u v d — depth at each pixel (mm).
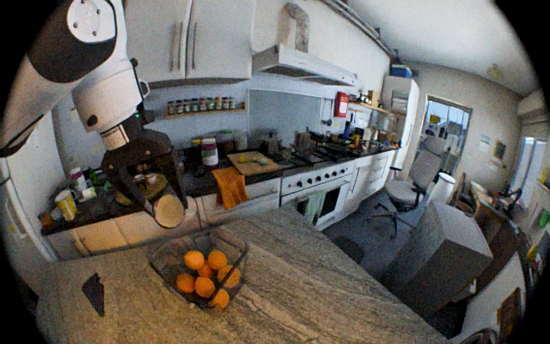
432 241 618
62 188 436
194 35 551
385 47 1717
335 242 1005
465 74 1191
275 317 368
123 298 296
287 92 1389
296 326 343
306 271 522
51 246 251
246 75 847
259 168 940
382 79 2240
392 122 2123
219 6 538
